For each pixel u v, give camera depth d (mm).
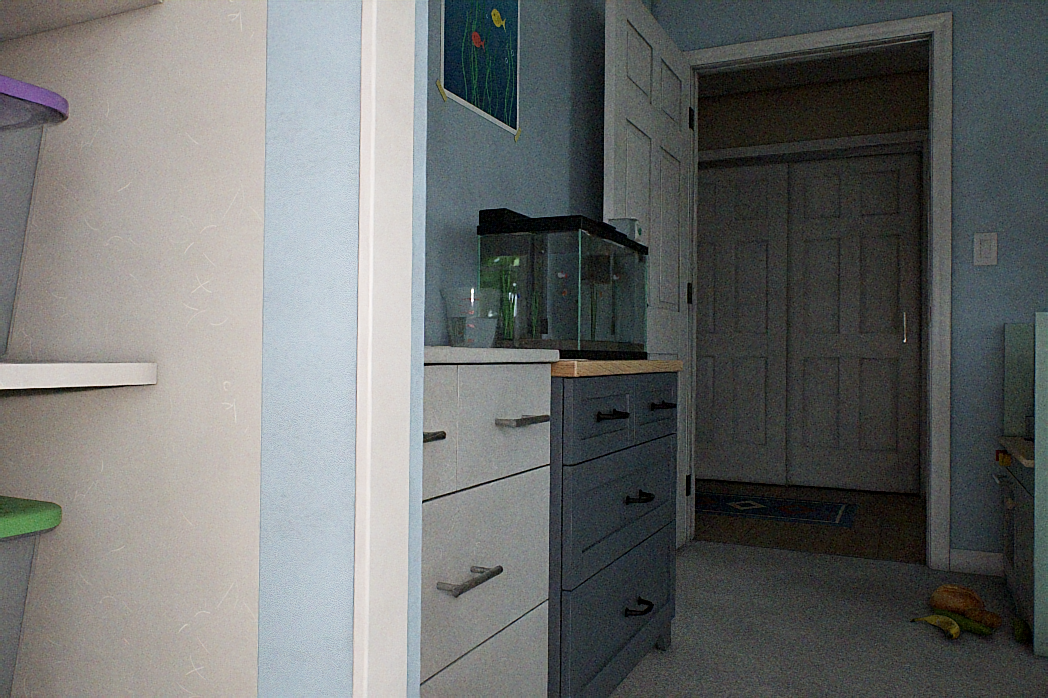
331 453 645
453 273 2036
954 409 3066
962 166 3067
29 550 798
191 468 708
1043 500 2187
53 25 784
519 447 1350
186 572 708
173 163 722
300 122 663
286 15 671
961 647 2245
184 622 708
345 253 642
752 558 3211
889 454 4778
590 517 1650
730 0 3445
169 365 721
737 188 5145
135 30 745
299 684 655
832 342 4921
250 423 680
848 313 4885
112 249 754
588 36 2884
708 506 4287
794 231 5023
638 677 2011
